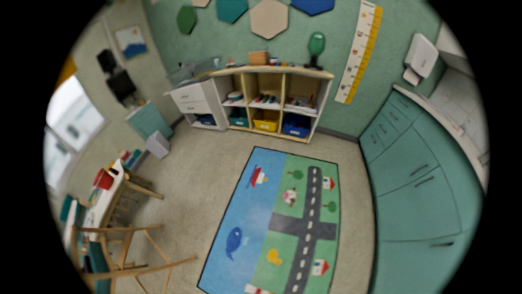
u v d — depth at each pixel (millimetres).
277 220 658
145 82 722
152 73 757
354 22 232
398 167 423
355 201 681
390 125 533
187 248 481
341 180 824
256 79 911
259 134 1245
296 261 462
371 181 755
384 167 573
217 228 615
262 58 603
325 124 1133
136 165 912
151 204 654
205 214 676
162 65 838
